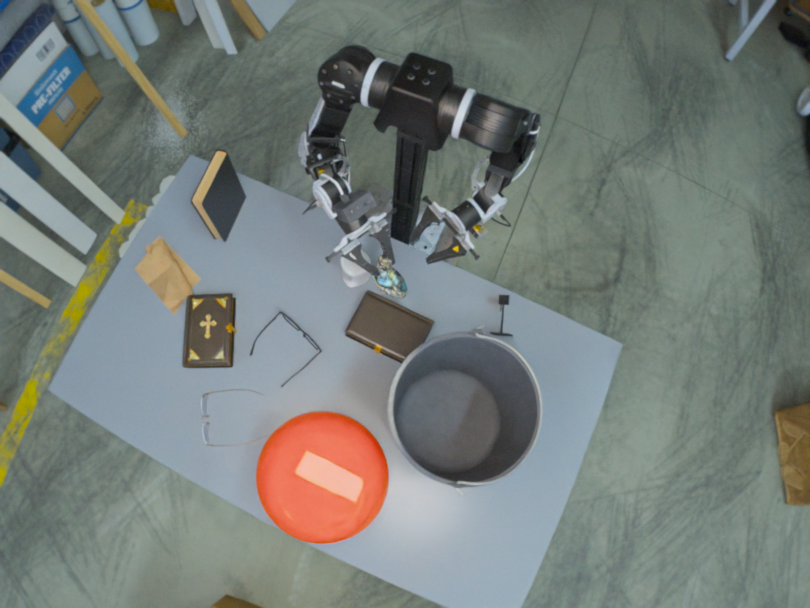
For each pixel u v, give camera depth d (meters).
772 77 2.622
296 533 0.975
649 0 2.737
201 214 1.202
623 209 2.258
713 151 2.396
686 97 2.497
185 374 1.230
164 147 2.277
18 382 1.931
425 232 1.651
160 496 1.835
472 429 1.209
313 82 2.404
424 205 1.691
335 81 0.962
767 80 2.608
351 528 0.979
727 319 2.123
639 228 2.234
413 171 1.197
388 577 1.112
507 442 1.102
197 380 1.227
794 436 1.834
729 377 2.044
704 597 1.768
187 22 2.497
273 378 1.236
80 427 1.893
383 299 1.259
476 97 0.926
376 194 1.697
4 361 1.953
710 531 1.850
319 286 1.307
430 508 1.161
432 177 2.263
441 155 2.299
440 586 1.109
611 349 1.285
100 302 1.275
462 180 2.264
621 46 2.580
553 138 2.355
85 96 2.233
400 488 1.173
